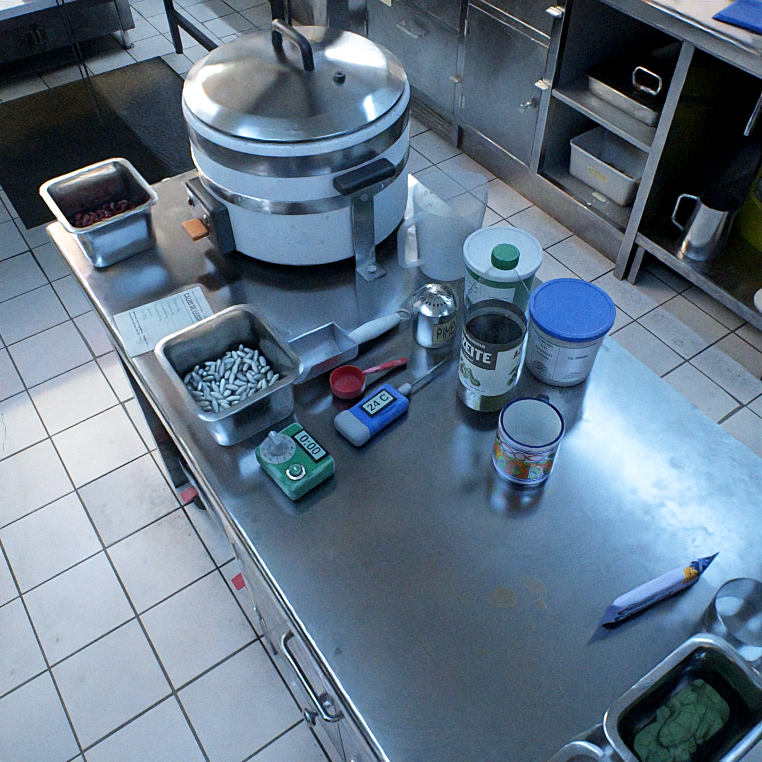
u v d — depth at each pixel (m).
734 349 2.349
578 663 0.838
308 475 0.962
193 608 1.815
